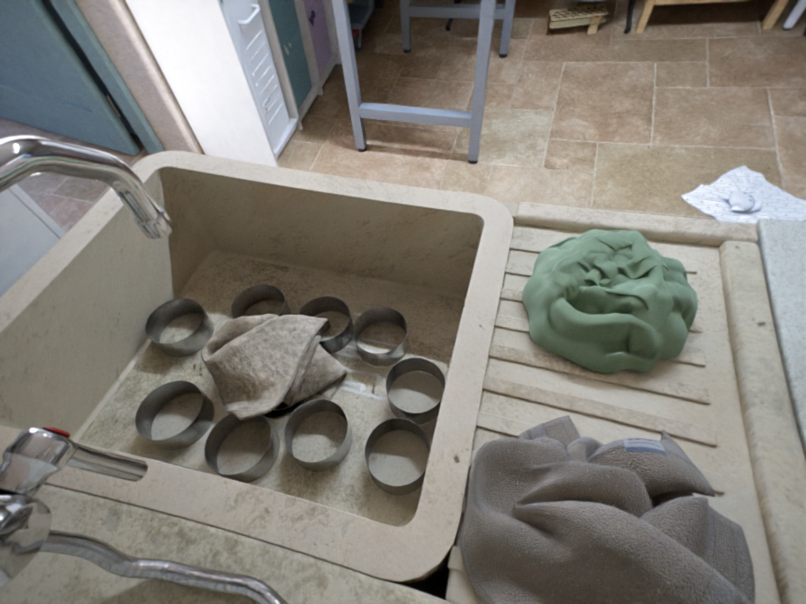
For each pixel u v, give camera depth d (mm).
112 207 730
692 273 598
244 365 696
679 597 362
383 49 2754
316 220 781
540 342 538
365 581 417
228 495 468
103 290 724
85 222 713
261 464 648
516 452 450
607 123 2201
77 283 684
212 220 864
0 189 300
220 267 911
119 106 2114
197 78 1942
